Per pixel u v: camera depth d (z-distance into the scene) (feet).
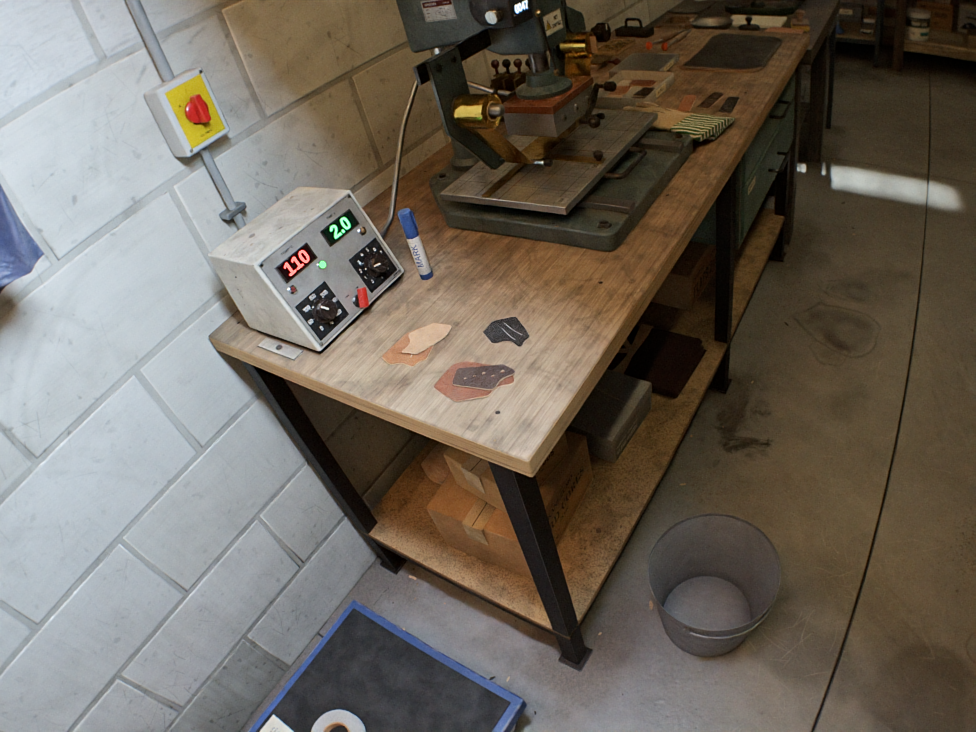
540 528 2.912
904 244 6.833
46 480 2.740
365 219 3.098
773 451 5.217
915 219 7.150
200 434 3.525
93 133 2.515
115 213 2.738
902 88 10.278
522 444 2.289
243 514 3.953
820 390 5.567
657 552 4.049
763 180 4.981
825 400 5.467
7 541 2.594
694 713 3.807
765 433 5.378
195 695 3.891
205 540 3.722
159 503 3.375
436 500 4.191
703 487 5.138
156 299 3.070
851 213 7.525
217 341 3.327
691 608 4.377
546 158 3.454
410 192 4.104
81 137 2.471
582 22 3.725
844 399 5.417
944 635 3.642
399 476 5.313
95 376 2.871
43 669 2.847
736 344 6.270
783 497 4.863
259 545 4.138
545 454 2.338
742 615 4.229
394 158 4.274
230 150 3.187
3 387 2.458
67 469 2.834
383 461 5.077
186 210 3.079
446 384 2.609
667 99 4.440
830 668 3.759
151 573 3.415
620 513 4.422
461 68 2.923
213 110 2.838
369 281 3.119
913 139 8.706
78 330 2.734
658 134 3.727
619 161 3.425
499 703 3.676
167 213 2.985
